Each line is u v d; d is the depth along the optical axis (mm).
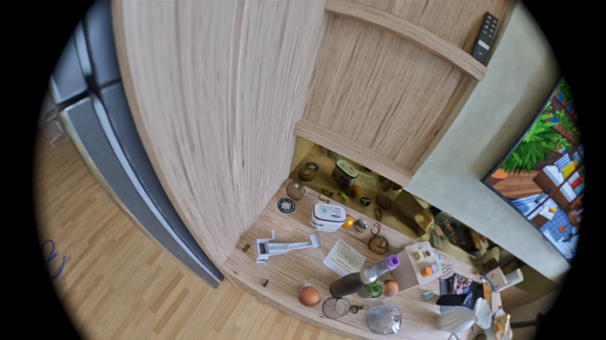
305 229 759
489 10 197
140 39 90
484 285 654
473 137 410
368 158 619
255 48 252
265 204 775
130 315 538
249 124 368
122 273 674
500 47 223
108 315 457
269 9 217
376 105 551
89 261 583
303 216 805
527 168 302
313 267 643
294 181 895
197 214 320
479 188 486
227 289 891
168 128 180
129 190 214
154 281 747
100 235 738
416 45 377
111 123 149
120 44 82
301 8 286
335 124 661
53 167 763
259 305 879
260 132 435
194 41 147
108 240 753
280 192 871
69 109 80
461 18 261
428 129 516
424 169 559
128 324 496
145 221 269
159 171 207
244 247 626
